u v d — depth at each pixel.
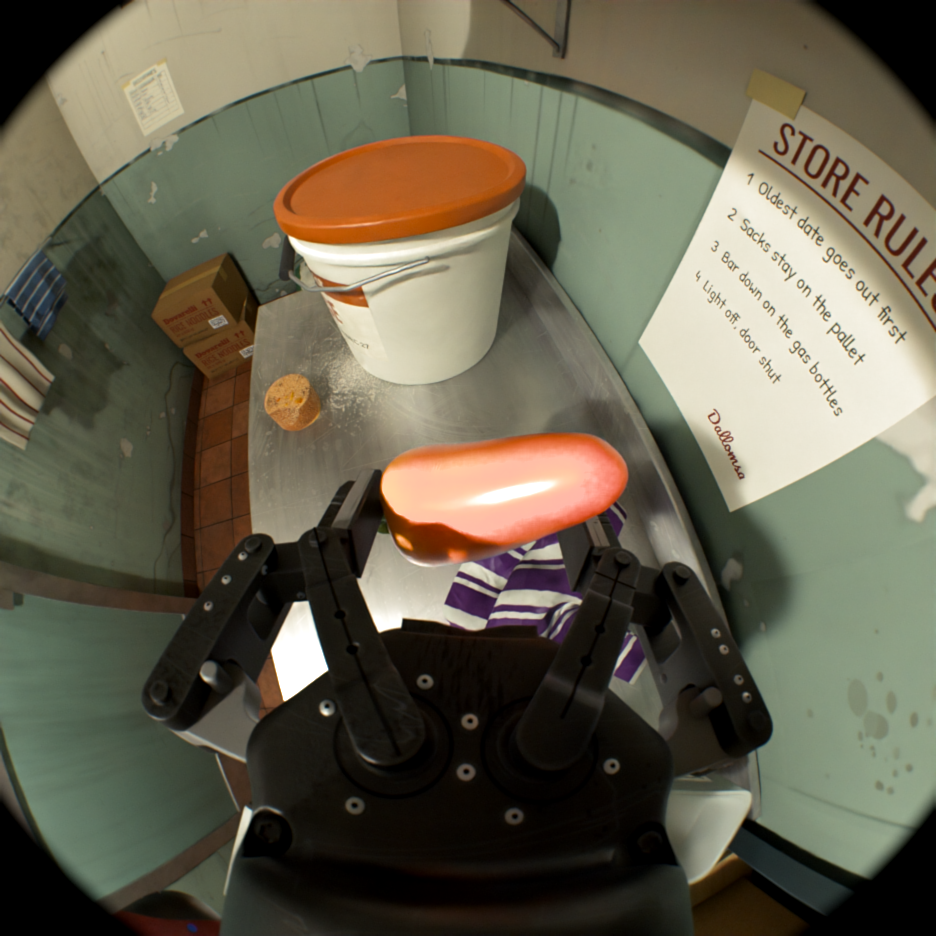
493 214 0.263
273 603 0.087
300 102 0.773
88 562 0.614
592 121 0.242
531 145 0.372
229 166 0.893
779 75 0.055
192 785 0.567
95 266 0.688
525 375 0.473
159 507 1.054
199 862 0.336
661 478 0.330
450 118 0.602
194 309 1.182
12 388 0.342
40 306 0.409
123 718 0.481
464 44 0.349
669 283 0.267
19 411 0.370
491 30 0.262
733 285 0.196
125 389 0.935
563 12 0.145
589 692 0.052
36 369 0.430
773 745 0.197
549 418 0.446
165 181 0.777
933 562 0.069
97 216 0.619
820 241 0.108
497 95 0.371
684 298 0.255
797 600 0.194
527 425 0.442
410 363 0.417
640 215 0.261
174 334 1.248
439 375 0.452
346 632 0.060
